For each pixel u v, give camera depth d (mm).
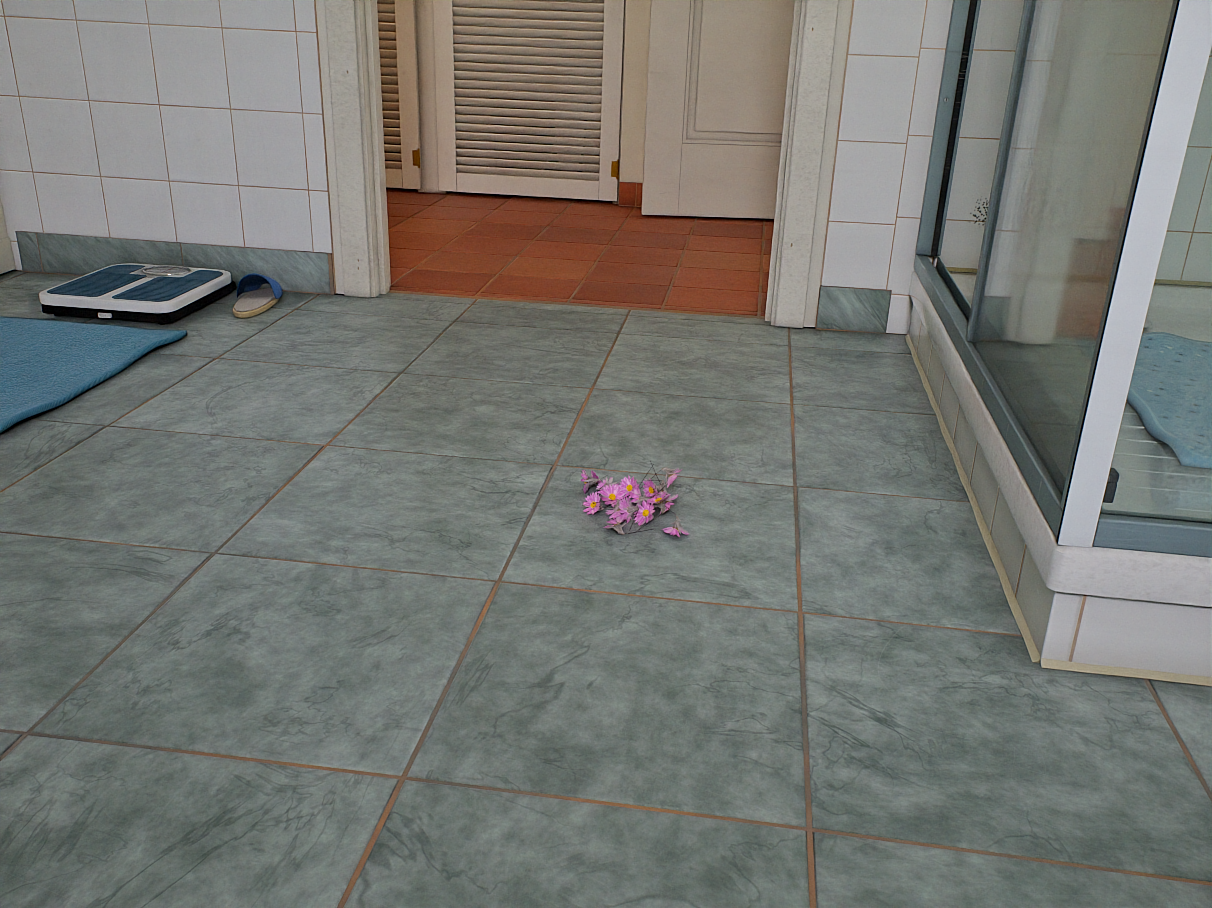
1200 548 1010
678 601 1170
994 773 924
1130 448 1343
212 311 2158
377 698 991
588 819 854
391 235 2898
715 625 1127
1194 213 2010
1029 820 872
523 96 3374
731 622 1133
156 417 1619
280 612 1123
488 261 2653
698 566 1244
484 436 1592
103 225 2331
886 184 2067
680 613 1147
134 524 1296
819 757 934
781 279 2152
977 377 1446
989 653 1096
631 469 1497
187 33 2151
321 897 773
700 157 3199
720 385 1842
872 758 936
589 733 954
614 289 2436
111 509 1331
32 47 2207
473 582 1193
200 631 1086
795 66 2026
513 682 1021
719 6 3045
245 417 1631
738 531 1331
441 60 3360
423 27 3354
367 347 1974
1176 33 853
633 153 3384
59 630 1080
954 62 1952
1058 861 833
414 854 814
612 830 844
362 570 1210
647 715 981
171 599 1141
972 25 1924
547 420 1661
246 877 789
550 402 1736
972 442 1476
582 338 2073
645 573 1225
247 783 881
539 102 3366
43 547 1237
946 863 824
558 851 821
